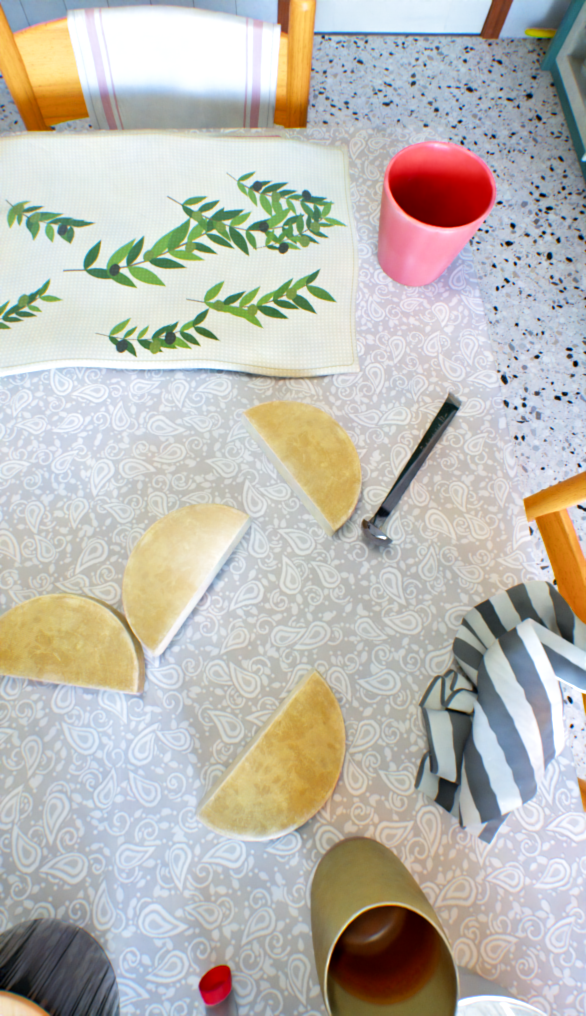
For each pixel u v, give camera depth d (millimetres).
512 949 352
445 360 489
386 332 496
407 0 1655
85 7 1612
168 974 341
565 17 1576
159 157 536
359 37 1744
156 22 542
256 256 506
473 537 438
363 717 393
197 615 411
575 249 1505
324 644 408
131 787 373
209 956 344
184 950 345
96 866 357
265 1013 336
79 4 1602
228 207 523
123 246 504
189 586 388
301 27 535
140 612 382
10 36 536
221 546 399
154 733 384
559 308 1439
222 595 416
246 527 421
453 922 356
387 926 347
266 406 435
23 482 437
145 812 368
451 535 438
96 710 387
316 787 353
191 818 368
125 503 435
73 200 519
